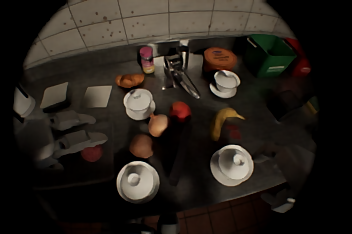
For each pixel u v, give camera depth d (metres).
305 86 0.571
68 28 0.501
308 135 0.437
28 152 0.169
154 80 0.600
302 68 0.540
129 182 0.306
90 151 0.376
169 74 0.561
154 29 0.586
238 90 0.557
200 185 0.376
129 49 0.628
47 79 0.643
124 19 0.527
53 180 0.381
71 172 0.396
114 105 0.533
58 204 0.348
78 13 0.462
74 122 0.247
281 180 0.367
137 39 0.613
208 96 0.543
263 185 0.365
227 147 0.368
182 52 0.555
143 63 0.567
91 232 0.984
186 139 0.308
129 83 0.543
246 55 0.620
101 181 0.364
